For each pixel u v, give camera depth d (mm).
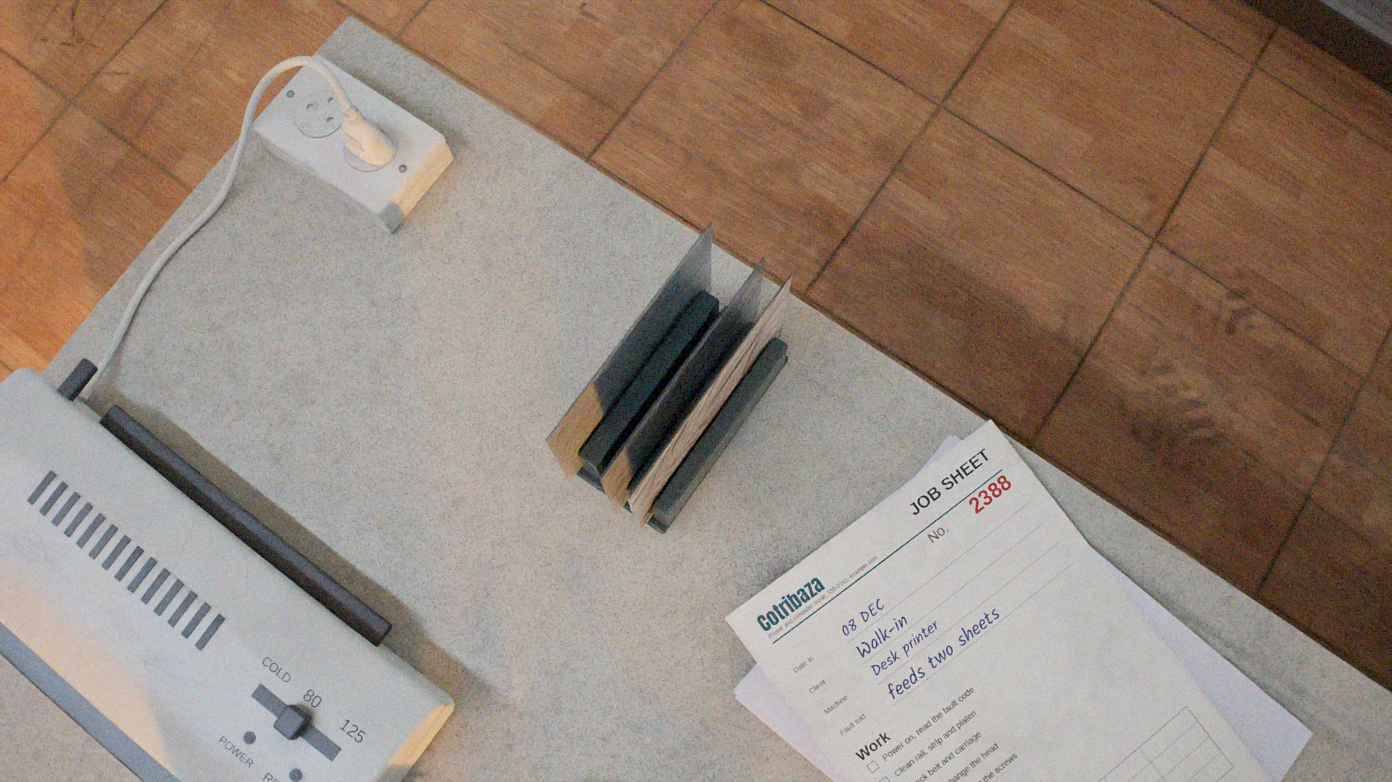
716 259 767
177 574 638
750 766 677
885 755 669
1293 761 665
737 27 1849
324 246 771
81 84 1829
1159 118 1805
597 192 781
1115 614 691
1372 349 1695
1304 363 1688
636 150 1786
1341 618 1579
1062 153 1786
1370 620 1578
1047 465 728
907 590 696
